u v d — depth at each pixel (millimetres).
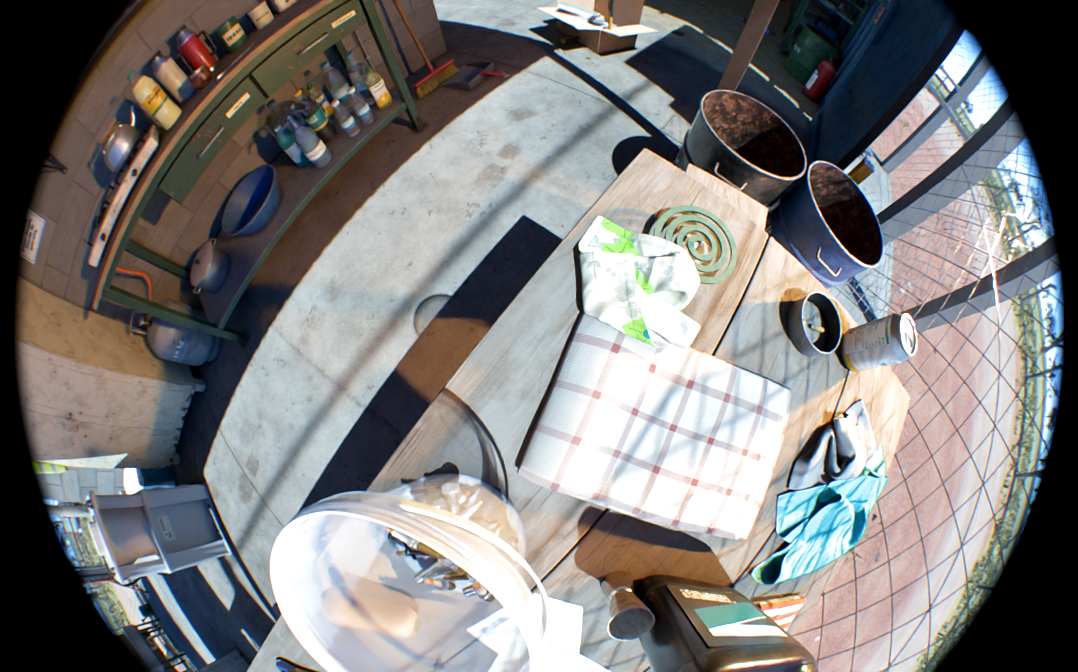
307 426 1059
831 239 643
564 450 292
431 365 1105
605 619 275
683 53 1524
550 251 1188
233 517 945
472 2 1781
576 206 1230
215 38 408
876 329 260
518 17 1655
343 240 1236
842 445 277
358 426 1059
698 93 1410
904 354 217
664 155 1289
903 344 214
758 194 767
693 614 190
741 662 111
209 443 1032
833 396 322
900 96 353
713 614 190
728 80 764
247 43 488
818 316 345
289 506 978
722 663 115
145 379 673
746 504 289
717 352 344
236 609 780
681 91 1410
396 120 1398
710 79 1453
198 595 746
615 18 1441
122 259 542
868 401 316
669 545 295
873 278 1136
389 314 1152
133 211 356
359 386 1093
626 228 381
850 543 243
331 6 538
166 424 846
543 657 259
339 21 613
